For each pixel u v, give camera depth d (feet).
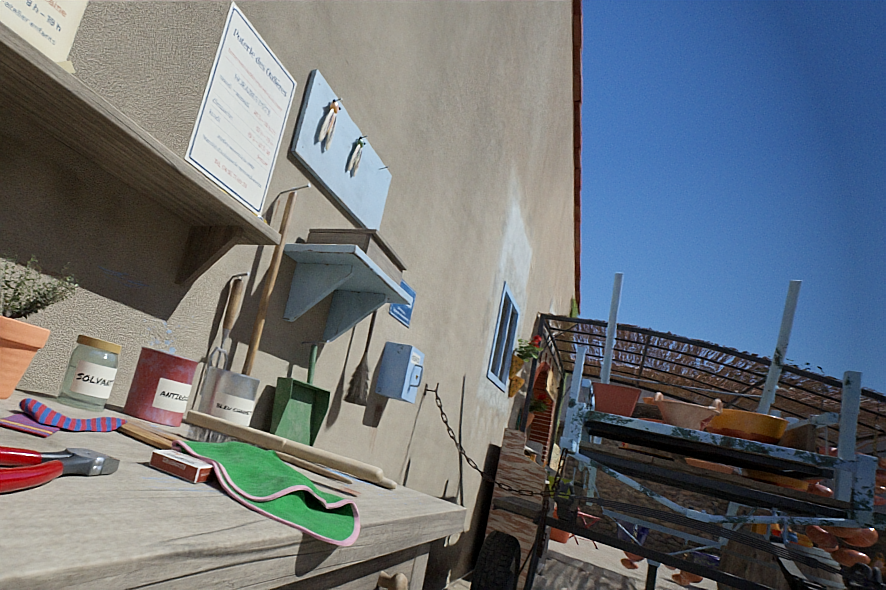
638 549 7.463
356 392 5.506
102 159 2.730
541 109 12.887
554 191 16.156
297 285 4.558
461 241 8.697
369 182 5.498
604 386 7.623
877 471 11.307
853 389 6.337
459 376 9.647
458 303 9.003
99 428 1.900
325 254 4.174
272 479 1.482
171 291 3.444
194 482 1.402
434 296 7.897
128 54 2.949
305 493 1.585
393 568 2.129
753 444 6.000
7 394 2.036
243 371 3.973
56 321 2.786
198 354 3.735
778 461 6.713
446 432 9.388
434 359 8.280
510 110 10.336
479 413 11.389
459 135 7.931
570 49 15.343
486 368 11.410
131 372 3.250
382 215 6.008
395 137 6.037
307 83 4.438
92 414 2.305
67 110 2.262
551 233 16.709
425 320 7.693
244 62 3.744
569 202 19.396
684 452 8.506
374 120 5.547
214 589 0.946
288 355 4.722
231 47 3.616
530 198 13.133
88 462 1.162
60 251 2.755
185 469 1.423
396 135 6.053
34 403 1.755
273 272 4.084
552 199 16.028
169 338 3.481
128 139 2.392
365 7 5.093
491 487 13.612
